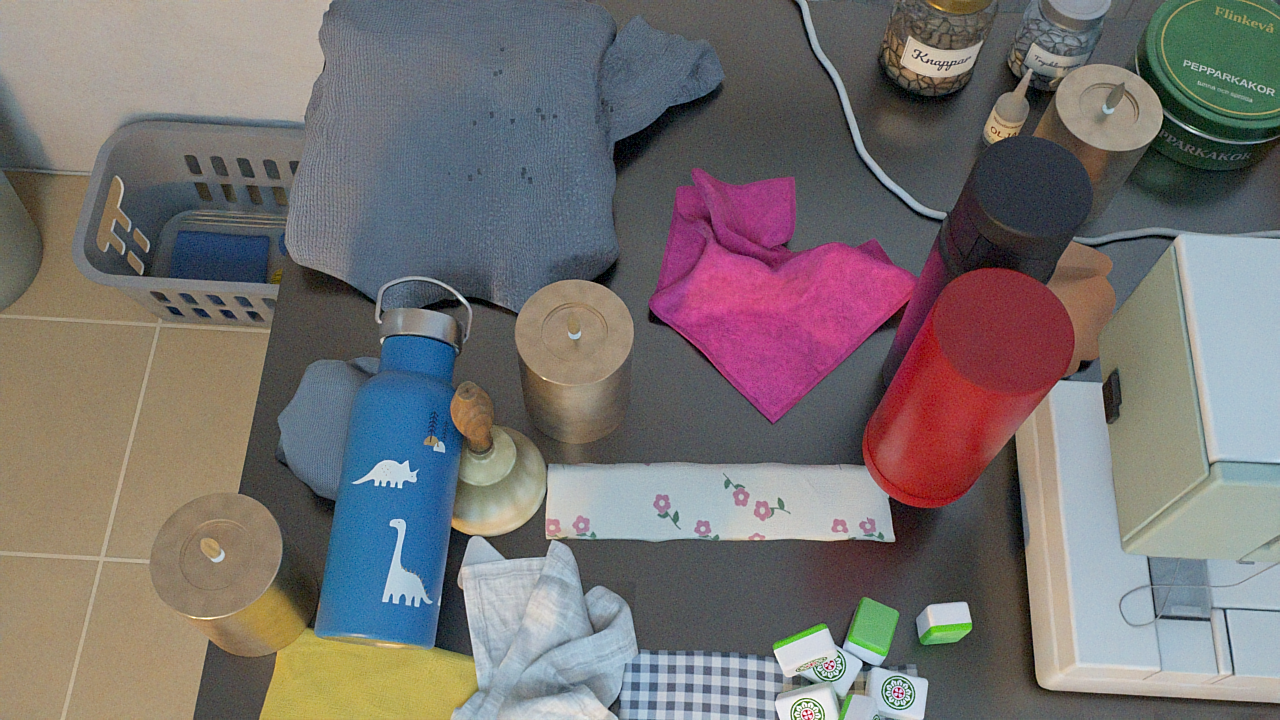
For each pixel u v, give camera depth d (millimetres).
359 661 814
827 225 971
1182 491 609
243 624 745
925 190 988
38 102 1662
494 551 844
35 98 1654
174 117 1678
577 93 926
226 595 727
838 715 780
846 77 1033
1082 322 926
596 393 812
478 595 832
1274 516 614
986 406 663
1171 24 990
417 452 762
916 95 1028
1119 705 818
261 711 799
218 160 1766
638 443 887
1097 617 755
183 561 737
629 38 994
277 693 803
